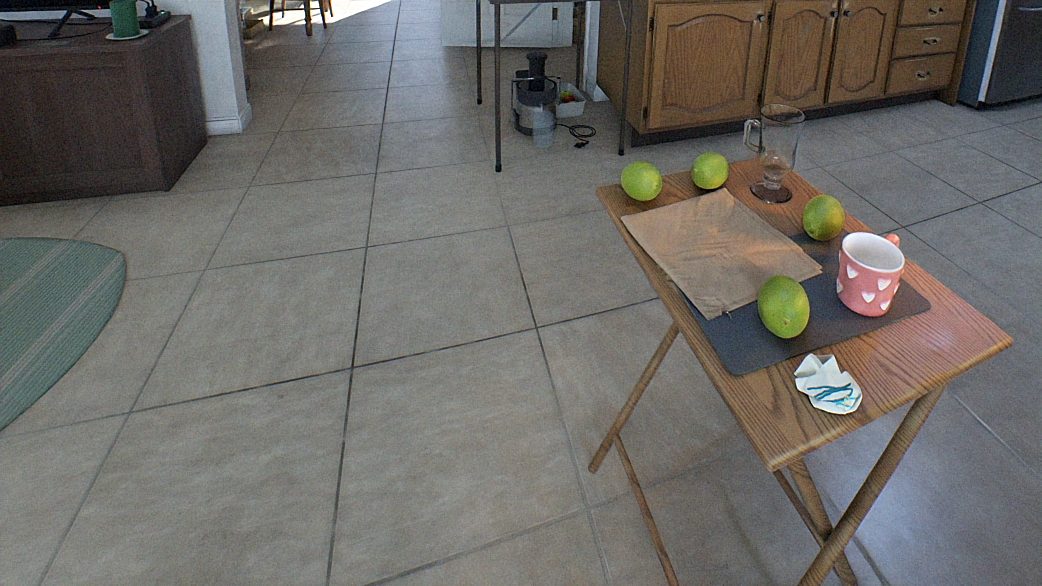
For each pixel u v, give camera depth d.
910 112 2.856
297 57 3.189
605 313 1.386
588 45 2.898
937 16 2.766
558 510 0.901
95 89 1.594
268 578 0.763
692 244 0.715
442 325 1.307
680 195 0.843
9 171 1.548
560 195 1.937
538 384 1.160
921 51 2.779
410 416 1.058
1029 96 3.073
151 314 1.242
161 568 0.758
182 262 1.430
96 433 0.948
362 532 0.840
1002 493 0.940
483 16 3.554
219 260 1.454
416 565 0.801
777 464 0.430
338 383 1.117
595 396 1.138
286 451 0.960
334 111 2.491
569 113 2.601
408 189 1.902
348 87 2.790
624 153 2.281
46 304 1.226
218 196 1.752
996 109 2.939
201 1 2.049
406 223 1.707
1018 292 1.491
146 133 1.670
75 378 1.052
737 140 2.452
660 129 2.279
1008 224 1.834
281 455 0.952
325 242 1.578
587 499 0.922
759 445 0.444
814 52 2.486
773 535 0.872
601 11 2.681
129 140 1.662
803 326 0.538
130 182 1.682
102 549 0.771
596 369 1.209
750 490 0.949
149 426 0.974
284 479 0.910
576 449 1.016
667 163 2.214
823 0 2.440
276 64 3.046
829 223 0.705
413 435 1.019
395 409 1.071
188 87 1.949
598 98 2.826
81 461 0.895
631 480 0.874
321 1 3.805
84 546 0.772
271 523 0.838
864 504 0.580
